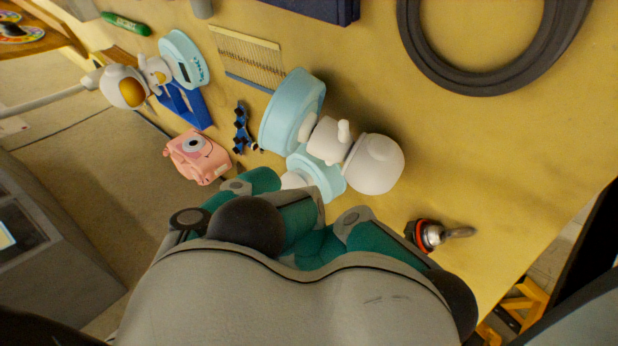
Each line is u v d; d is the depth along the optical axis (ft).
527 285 4.579
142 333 0.204
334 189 1.152
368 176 0.810
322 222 0.436
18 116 2.739
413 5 0.612
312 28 0.850
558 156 0.622
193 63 1.339
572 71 0.530
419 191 0.946
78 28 2.369
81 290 1.504
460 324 0.266
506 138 0.670
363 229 0.403
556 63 0.537
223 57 1.235
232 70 1.246
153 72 1.324
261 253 0.248
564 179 0.641
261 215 0.260
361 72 0.826
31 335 0.211
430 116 0.764
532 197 0.711
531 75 0.549
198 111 1.617
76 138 2.548
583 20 0.482
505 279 0.923
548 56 0.518
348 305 0.212
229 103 1.447
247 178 0.594
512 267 0.877
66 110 2.788
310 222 0.372
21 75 3.144
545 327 1.158
